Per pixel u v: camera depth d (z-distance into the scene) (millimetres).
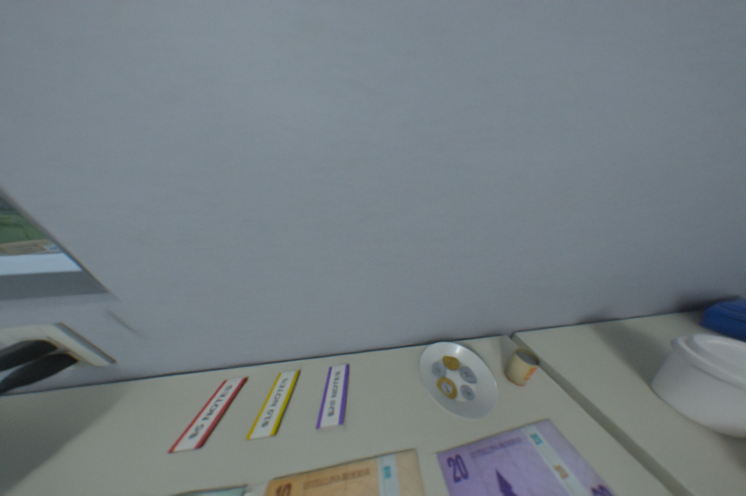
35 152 131
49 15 103
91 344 220
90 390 238
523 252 239
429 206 190
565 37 137
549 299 297
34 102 119
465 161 172
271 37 118
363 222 189
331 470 161
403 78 137
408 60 132
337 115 143
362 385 236
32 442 186
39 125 124
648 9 136
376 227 194
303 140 148
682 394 193
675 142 191
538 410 204
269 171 155
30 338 199
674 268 299
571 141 176
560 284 281
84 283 206
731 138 197
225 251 185
